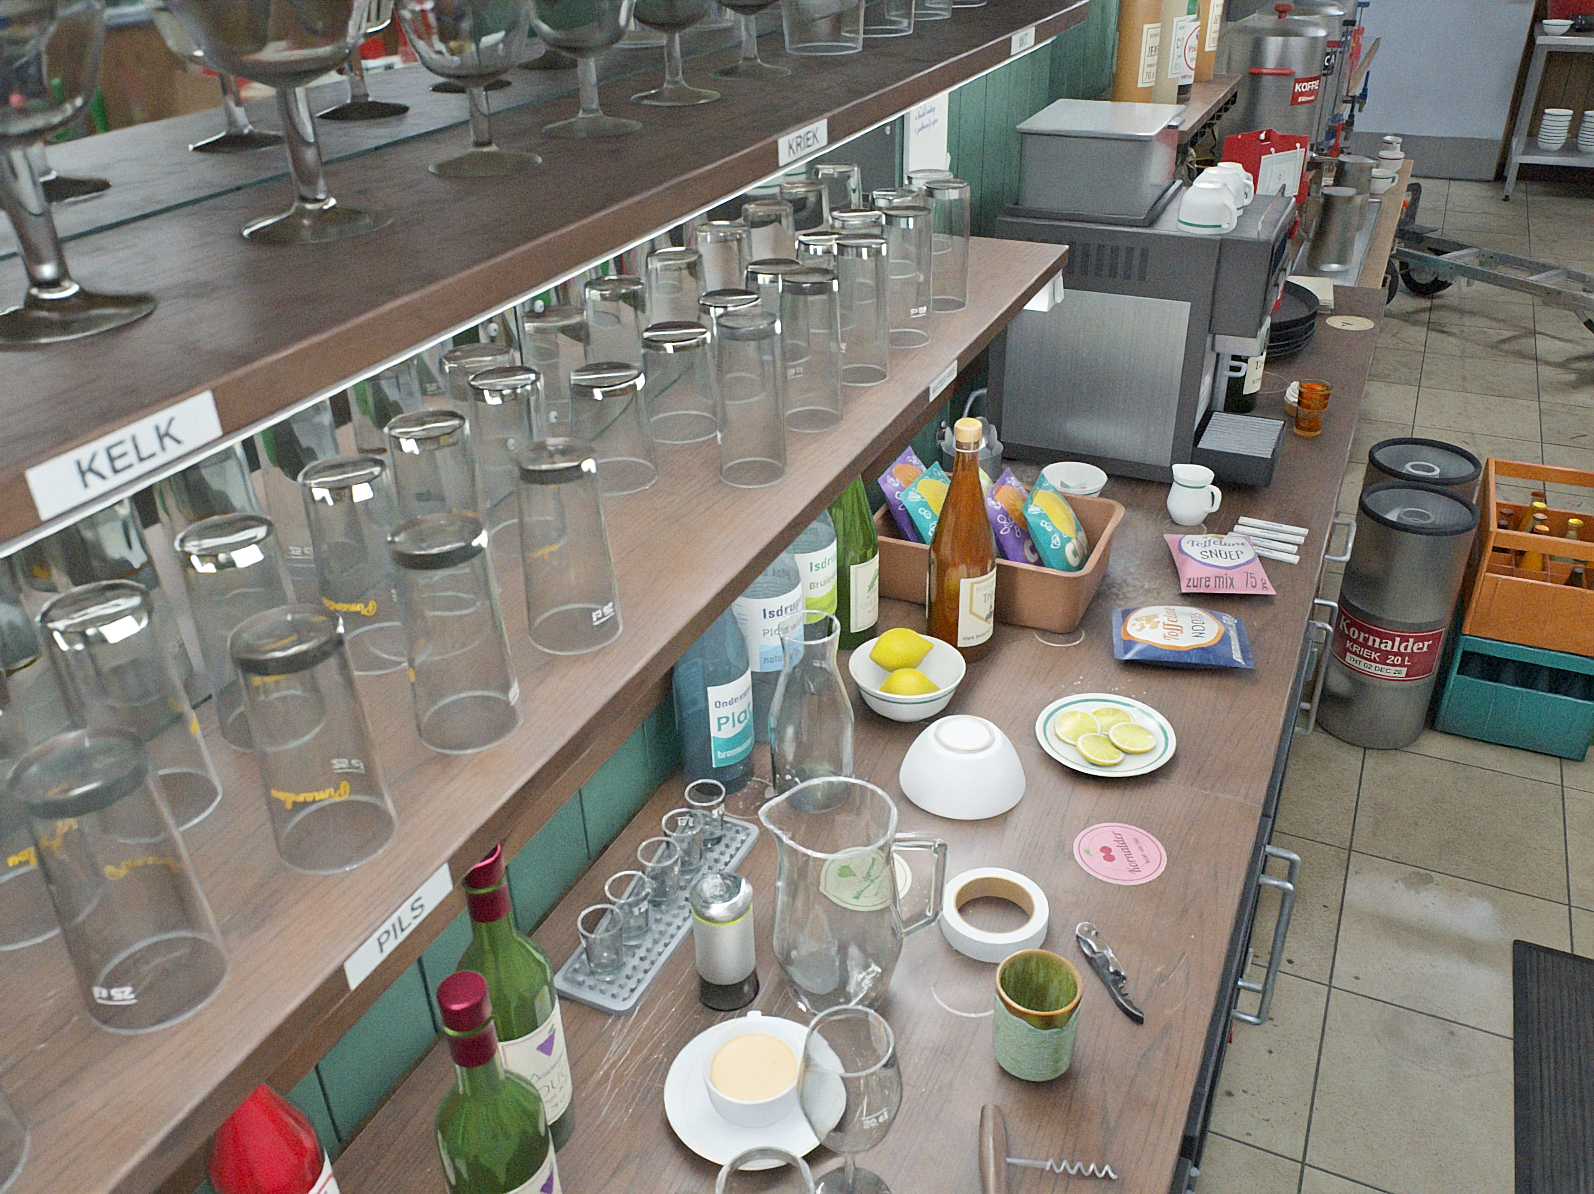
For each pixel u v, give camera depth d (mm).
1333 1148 2067
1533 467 3005
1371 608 2807
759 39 1328
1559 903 2524
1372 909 2519
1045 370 2088
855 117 1013
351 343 569
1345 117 7703
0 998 628
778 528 1038
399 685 855
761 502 1079
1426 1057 2215
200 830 733
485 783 764
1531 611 2779
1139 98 2409
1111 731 1507
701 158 837
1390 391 4808
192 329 560
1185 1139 1119
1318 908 2525
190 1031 608
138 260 658
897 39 1303
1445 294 5777
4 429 467
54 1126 564
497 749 792
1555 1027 2257
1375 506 2876
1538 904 2520
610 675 860
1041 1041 1074
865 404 1259
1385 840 2689
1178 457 2063
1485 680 2901
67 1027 612
